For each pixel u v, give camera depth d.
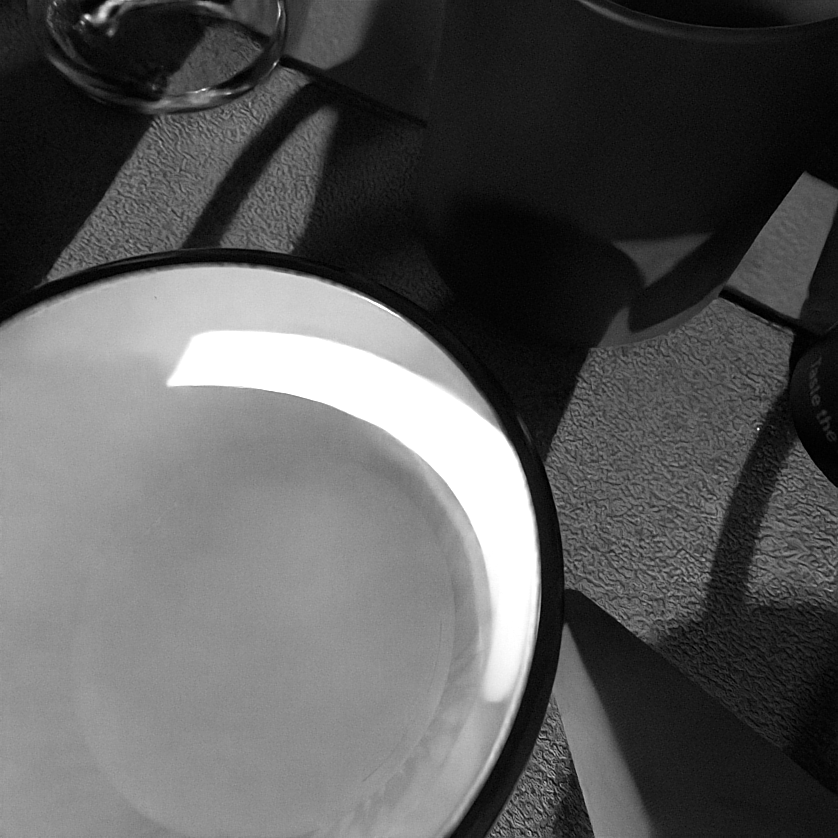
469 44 0.132
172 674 0.148
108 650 0.148
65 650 0.139
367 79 0.226
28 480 0.116
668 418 0.181
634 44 0.108
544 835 0.144
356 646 0.151
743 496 0.174
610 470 0.175
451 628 0.148
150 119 0.215
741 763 0.065
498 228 0.153
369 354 0.109
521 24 0.118
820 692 0.157
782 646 0.160
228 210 0.203
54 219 0.199
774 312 0.196
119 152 0.209
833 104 0.124
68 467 0.123
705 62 0.108
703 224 0.140
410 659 0.150
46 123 0.212
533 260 0.154
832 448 0.164
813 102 0.120
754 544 0.169
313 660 0.150
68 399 0.112
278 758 0.142
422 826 0.080
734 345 0.190
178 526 0.160
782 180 0.139
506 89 0.128
